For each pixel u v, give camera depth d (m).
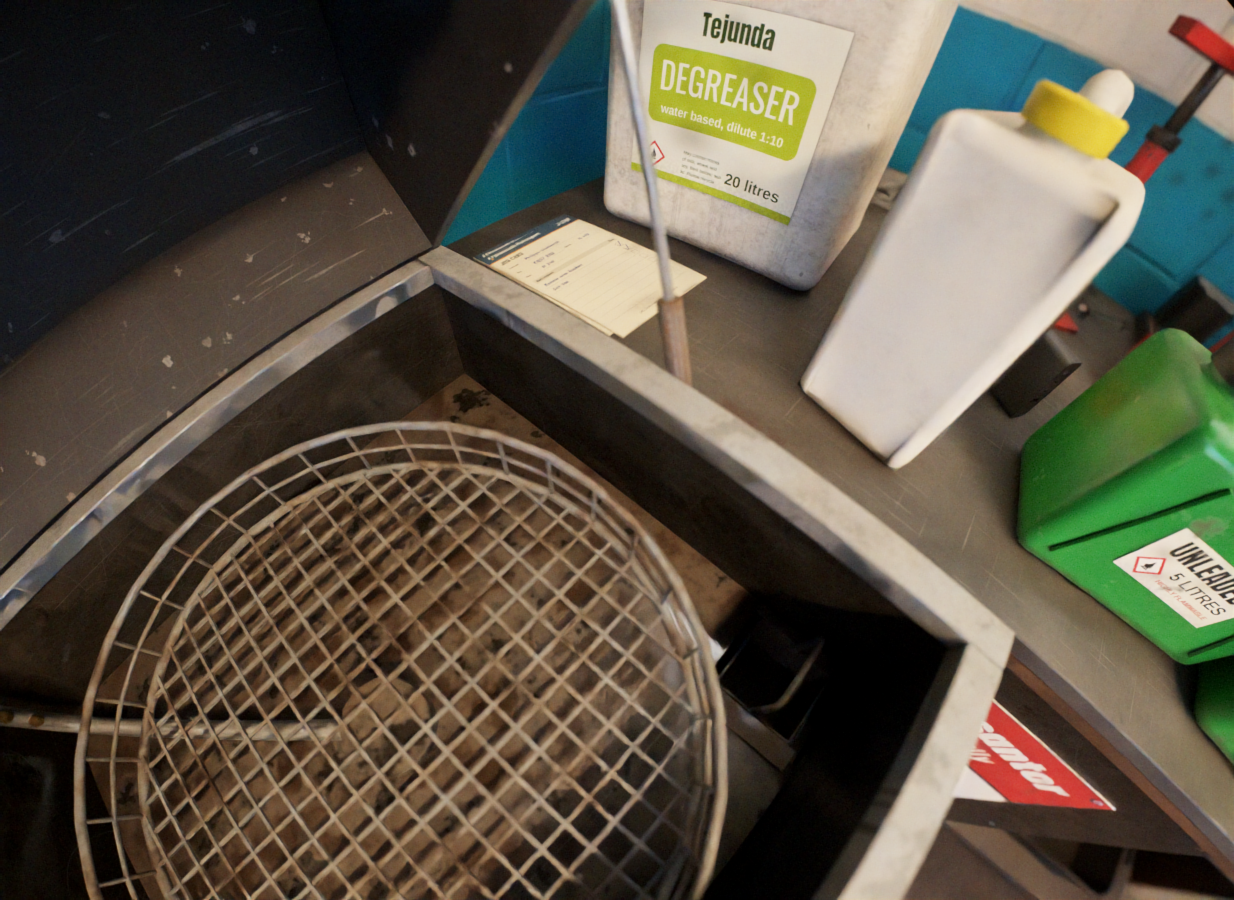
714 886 0.288
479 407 0.500
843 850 0.204
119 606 0.319
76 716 0.296
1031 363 0.328
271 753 0.289
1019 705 0.334
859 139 0.276
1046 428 0.306
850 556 0.262
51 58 0.129
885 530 0.259
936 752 0.198
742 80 0.287
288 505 0.386
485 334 0.417
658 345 0.384
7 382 0.204
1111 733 0.238
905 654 0.293
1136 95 0.347
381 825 0.272
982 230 0.177
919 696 0.249
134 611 0.336
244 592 0.391
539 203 0.512
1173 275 0.455
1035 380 0.329
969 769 0.456
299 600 0.390
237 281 0.290
